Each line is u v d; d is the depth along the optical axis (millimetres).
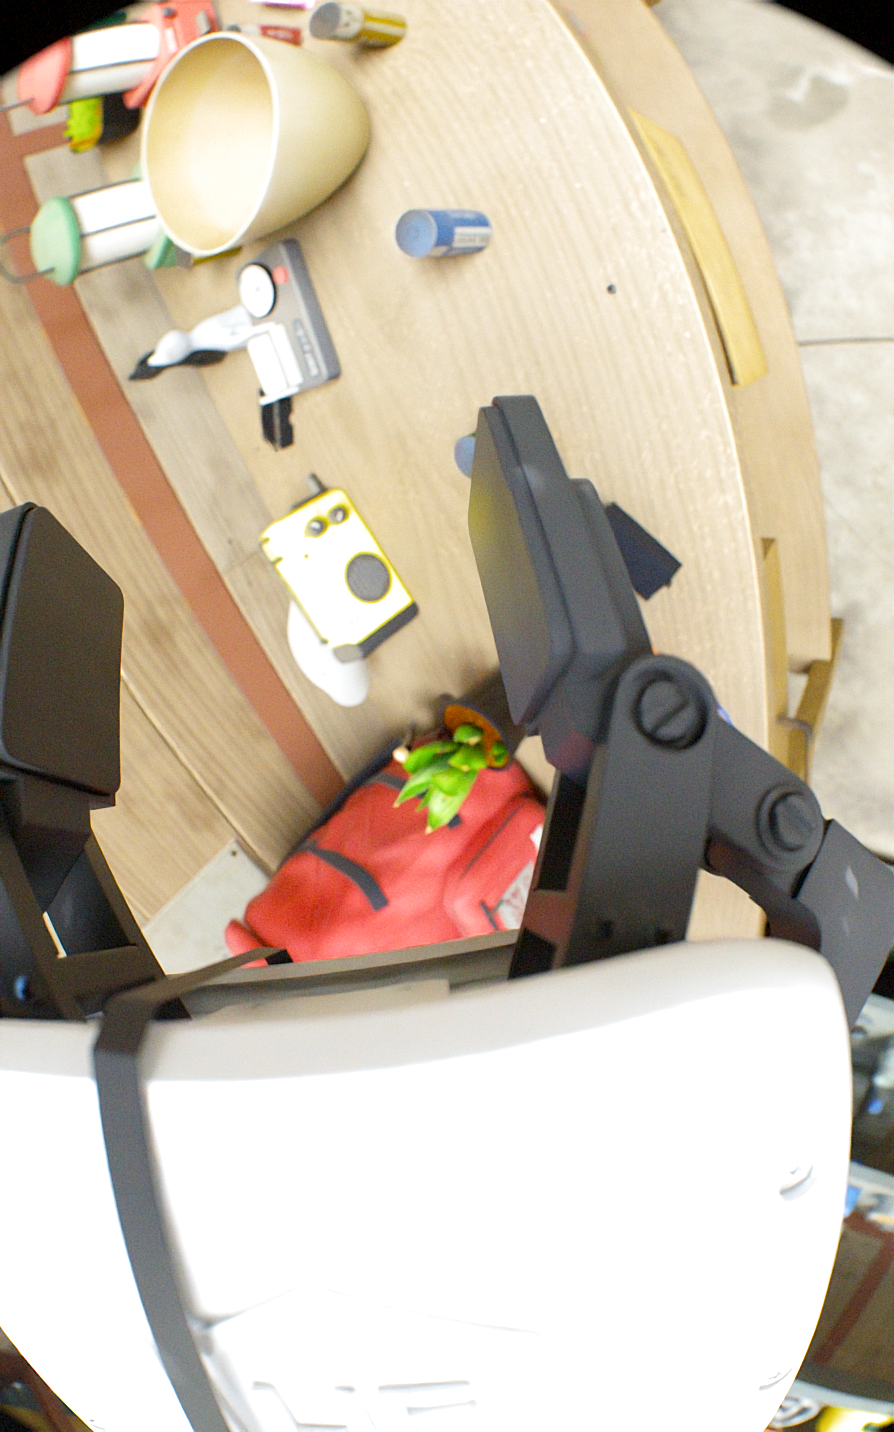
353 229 298
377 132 219
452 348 343
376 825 611
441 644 618
